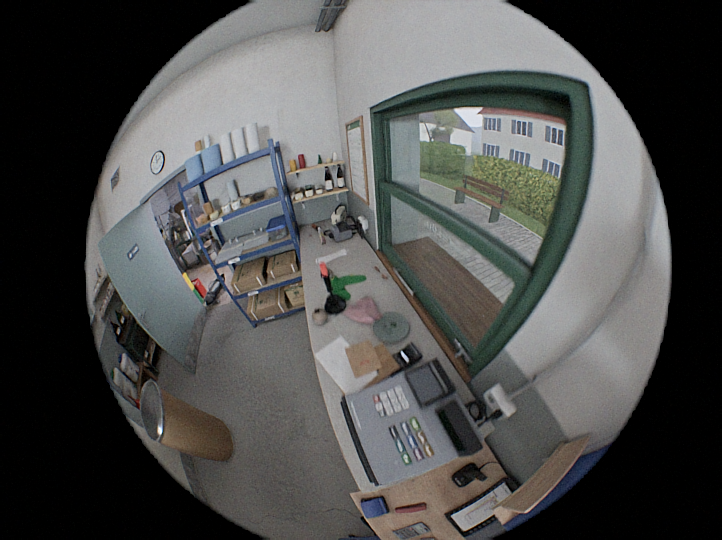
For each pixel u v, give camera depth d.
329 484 0.671
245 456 0.695
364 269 1.290
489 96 0.276
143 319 0.653
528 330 0.345
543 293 0.303
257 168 1.414
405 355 0.750
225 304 2.238
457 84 0.296
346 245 1.553
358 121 0.975
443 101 0.427
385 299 1.065
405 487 0.376
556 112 0.144
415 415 0.433
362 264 1.335
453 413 0.363
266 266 1.893
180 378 1.097
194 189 5.503
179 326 1.285
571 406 0.166
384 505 0.282
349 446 0.465
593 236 0.155
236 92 0.798
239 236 1.710
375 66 0.541
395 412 0.457
